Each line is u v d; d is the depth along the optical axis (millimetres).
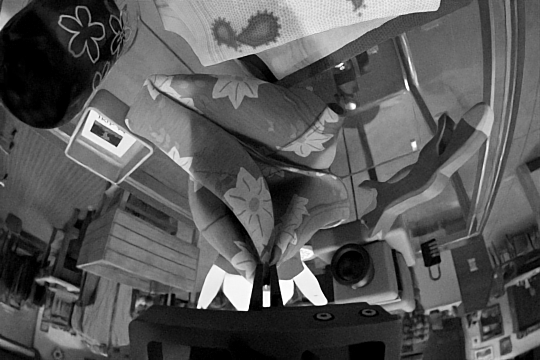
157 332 75
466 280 2143
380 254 333
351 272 301
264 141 204
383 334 76
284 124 178
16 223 2991
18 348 5605
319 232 403
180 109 196
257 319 85
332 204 236
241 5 127
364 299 317
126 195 1606
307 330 76
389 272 314
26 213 2860
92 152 257
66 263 2876
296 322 82
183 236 3014
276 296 109
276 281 132
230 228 198
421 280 2432
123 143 244
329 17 123
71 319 1763
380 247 337
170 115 193
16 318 6328
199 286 5472
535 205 1533
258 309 101
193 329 75
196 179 210
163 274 1647
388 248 338
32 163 1855
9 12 106
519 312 4037
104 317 1731
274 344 75
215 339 75
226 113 192
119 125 199
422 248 487
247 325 80
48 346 7141
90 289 1833
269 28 133
